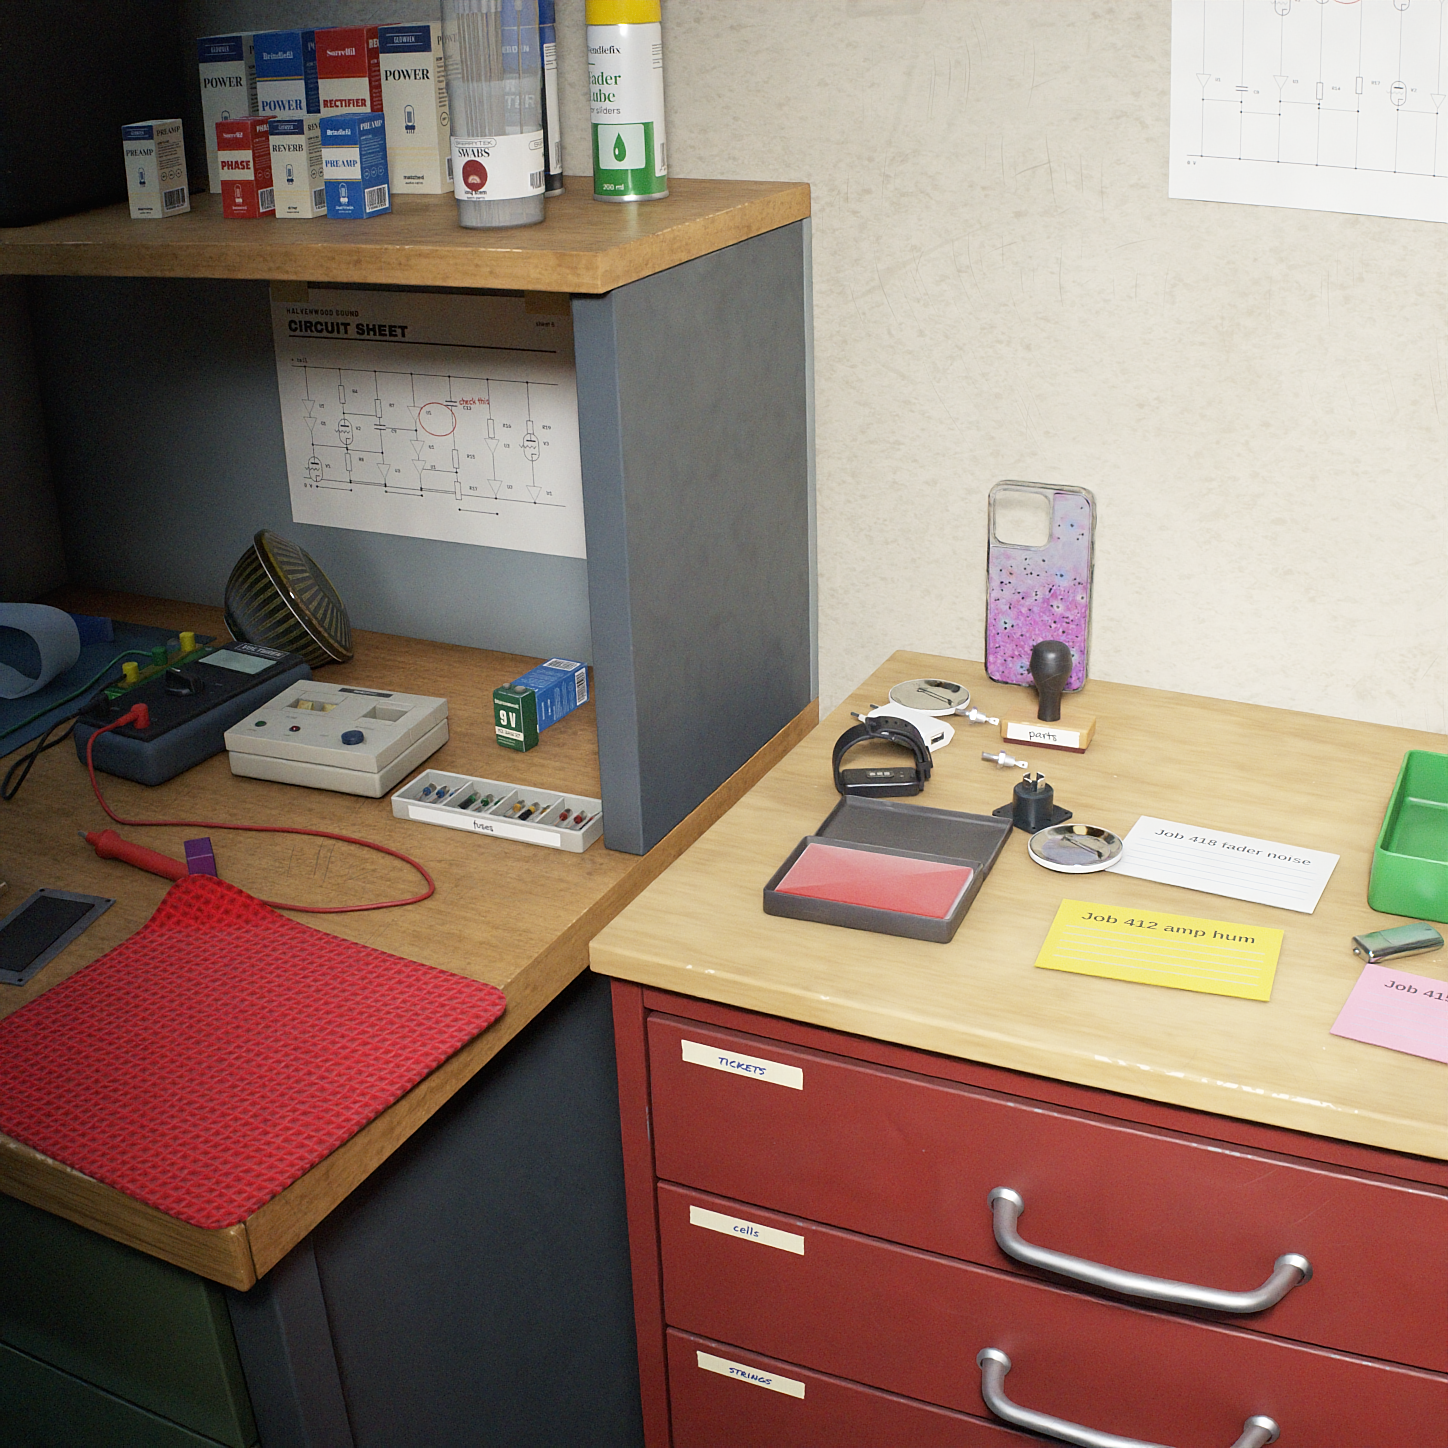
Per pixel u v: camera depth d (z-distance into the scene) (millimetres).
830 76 1287
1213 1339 966
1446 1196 870
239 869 1237
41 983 1107
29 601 1749
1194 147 1189
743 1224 1087
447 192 1332
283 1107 983
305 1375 1017
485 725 1440
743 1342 1128
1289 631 1296
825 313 1363
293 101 1351
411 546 1577
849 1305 1075
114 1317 1051
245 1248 900
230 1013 1069
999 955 1012
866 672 1466
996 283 1295
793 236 1293
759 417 1290
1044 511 1347
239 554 1670
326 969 1113
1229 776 1201
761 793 1204
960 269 1303
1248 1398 971
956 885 1056
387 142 1329
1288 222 1184
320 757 1320
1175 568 1317
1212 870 1083
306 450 1585
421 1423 1199
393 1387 1160
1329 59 1125
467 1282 1229
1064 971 994
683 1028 1048
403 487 1553
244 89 1369
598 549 1158
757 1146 1058
